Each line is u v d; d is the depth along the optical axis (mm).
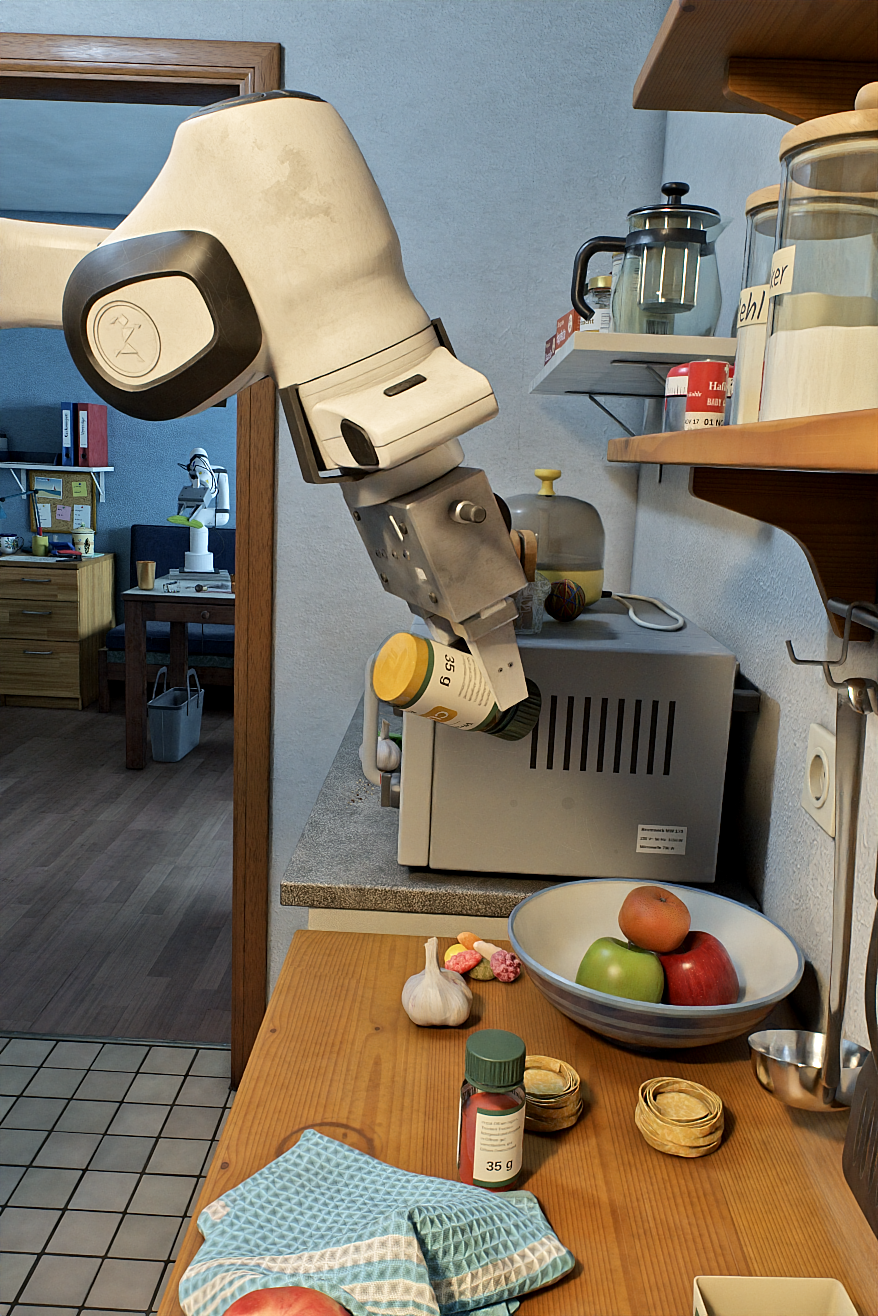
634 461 793
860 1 668
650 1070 860
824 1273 651
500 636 582
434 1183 681
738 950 974
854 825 704
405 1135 764
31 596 5256
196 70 1895
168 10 1891
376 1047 876
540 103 1903
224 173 495
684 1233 679
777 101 771
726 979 895
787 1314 602
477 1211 626
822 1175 741
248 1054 2243
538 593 1289
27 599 5546
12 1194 1922
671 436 650
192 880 3336
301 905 1107
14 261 642
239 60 1889
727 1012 804
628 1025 822
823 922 921
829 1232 686
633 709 1077
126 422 5671
